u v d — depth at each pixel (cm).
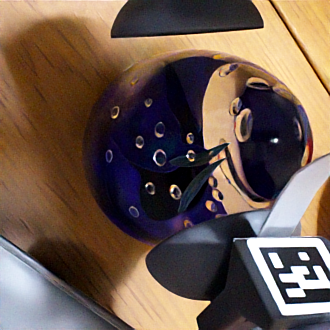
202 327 15.1
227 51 25.9
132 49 24.1
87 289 22.9
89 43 23.3
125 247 23.6
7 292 19.8
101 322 21.1
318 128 27.8
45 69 22.5
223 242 14.5
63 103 22.8
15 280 19.9
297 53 27.5
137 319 23.7
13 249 19.9
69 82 22.9
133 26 15.6
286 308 11.8
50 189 22.4
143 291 23.8
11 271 19.9
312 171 11.6
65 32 22.9
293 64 27.4
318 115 27.9
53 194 22.5
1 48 21.9
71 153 22.8
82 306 20.9
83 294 20.9
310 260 13.0
